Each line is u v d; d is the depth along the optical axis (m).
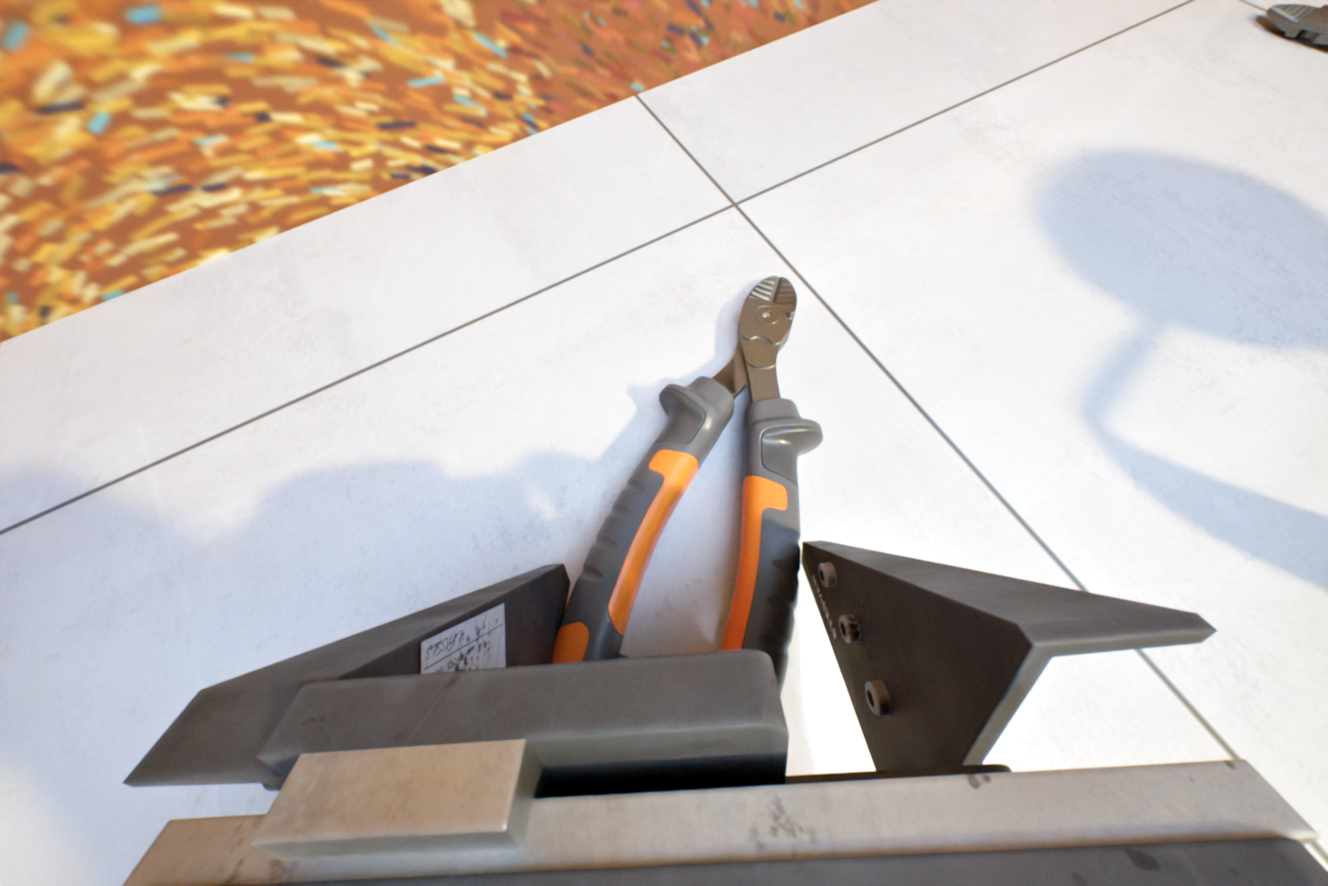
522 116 0.254
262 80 0.192
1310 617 0.140
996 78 0.260
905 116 0.251
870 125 0.250
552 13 0.222
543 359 0.198
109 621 0.162
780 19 0.281
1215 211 0.210
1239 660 0.137
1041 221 0.214
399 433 0.187
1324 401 0.168
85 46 0.164
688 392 0.161
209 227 0.226
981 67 0.266
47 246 0.202
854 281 0.206
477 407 0.190
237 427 0.193
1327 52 0.252
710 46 0.273
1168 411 0.171
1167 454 0.164
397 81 0.215
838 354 0.190
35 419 0.202
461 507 0.172
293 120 0.208
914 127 0.247
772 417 0.158
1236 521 0.153
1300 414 0.167
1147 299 0.192
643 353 0.196
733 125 0.257
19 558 0.175
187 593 0.165
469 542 0.166
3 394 0.209
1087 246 0.206
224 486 0.182
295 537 0.171
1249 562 0.148
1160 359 0.180
